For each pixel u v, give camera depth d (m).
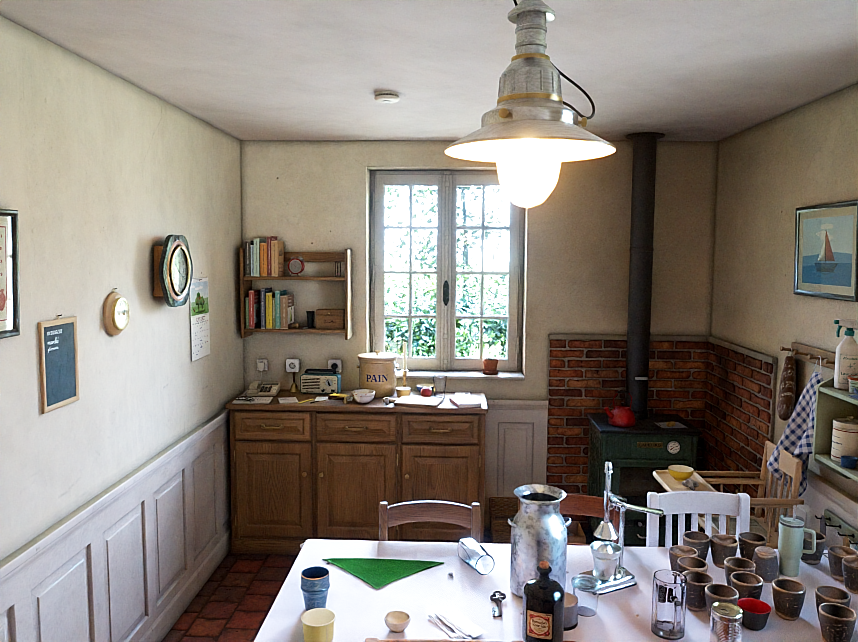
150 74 2.751
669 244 4.352
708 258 4.349
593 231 4.364
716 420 4.204
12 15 2.057
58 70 2.365
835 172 2.949
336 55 2.474
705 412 4.386
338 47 2.377
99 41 2.316
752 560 2.195
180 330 3.464
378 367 4.205
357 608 1.986
